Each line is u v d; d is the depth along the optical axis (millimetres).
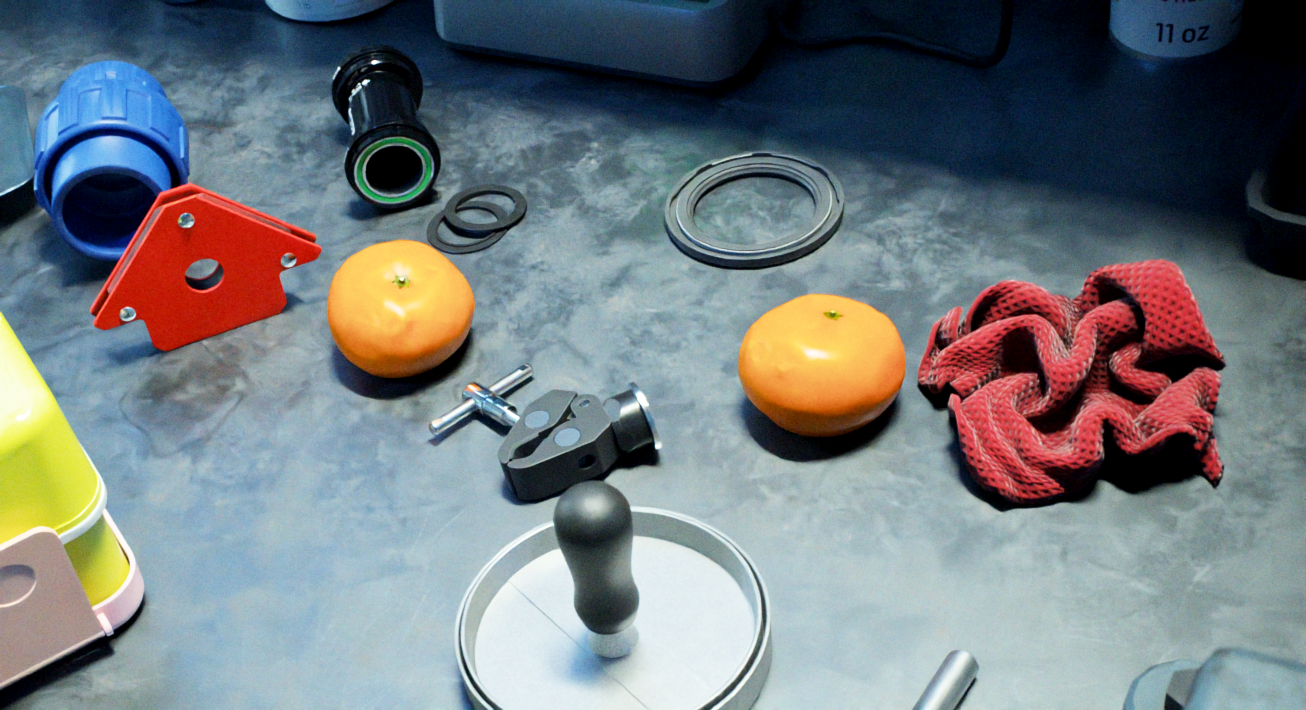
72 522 791
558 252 974
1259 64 987
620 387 897
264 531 870
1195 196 923
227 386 945
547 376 910
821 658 767
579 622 791
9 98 1122
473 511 856
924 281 913
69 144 994
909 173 972
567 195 1006
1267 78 978
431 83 1101
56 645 814
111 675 824
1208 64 994
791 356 823
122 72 1034
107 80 1008
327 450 900
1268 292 869
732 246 943
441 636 808
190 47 1174
